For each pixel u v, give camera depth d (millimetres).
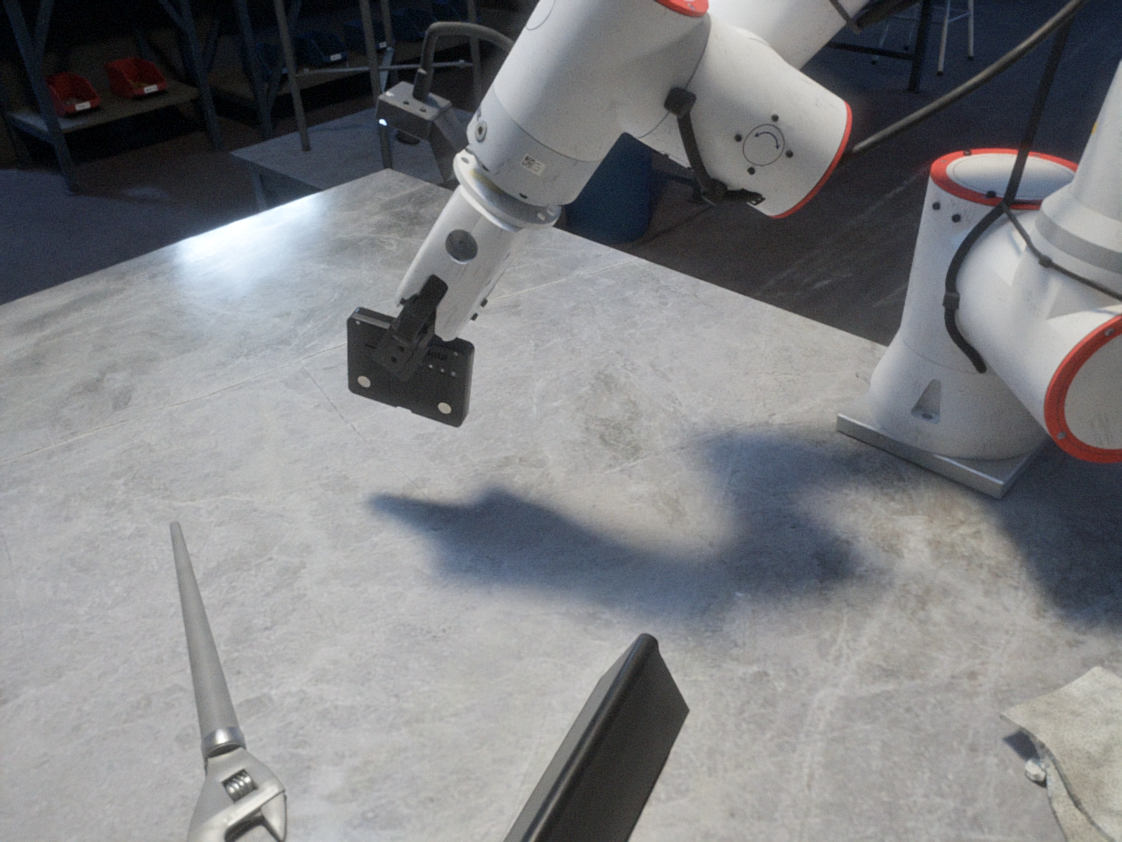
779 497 764
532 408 882
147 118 4587
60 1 4125
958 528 726
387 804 551
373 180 1383
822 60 5151
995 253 651
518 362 950
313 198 1333
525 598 682
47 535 758
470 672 628
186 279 1134
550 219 592
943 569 691
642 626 656
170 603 691
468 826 537
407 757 576
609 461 811
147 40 4453
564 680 620
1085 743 541
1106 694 572
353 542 738
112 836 540
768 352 949
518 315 1030
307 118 4625
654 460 810
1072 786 527
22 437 873
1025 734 574
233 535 750
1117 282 548
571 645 644
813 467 794
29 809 556
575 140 532
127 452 847
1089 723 550
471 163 583
